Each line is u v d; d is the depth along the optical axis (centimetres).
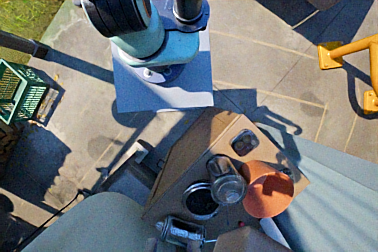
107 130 123.4
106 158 128.3
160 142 124.6
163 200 44.9
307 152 53.5
